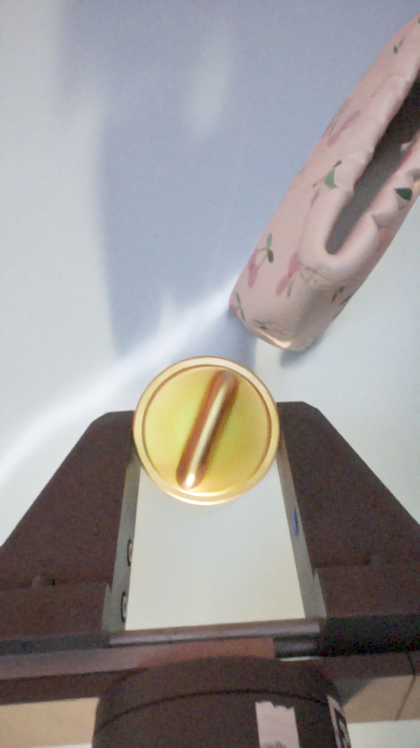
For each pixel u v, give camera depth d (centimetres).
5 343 21.7
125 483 16.3
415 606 12.2
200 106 23.0
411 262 22.9
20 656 12.3
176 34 23.2
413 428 22.3
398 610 12.1
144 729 9.9
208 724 9.6
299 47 23.4
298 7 23.6
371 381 22.3
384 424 22.2
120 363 21.9
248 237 22.6
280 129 23.1
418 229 23.0
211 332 22.2
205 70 23.1
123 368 21.9
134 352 21.9
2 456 21.3
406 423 22.3
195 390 17.9
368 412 22.2
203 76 23.1
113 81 22.9
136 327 22.0
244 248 22.5
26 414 21.5
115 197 22.4
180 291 22.2
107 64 22.9
